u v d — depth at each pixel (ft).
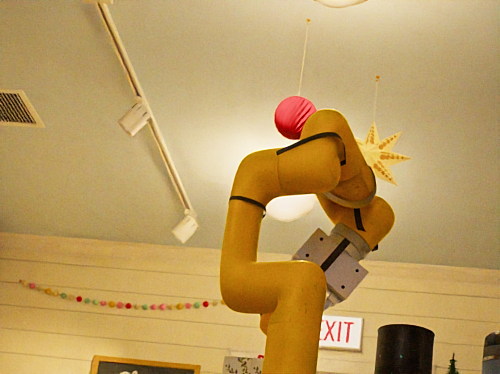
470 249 20.327
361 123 16.549
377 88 15.578
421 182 18.081
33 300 22.066
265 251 21.670
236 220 5.999
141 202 20.263
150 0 14.302
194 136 17.616
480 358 20.568
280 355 5.518
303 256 6.534
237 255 5.912
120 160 18.761
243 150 17.844
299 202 17.570
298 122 13.431
